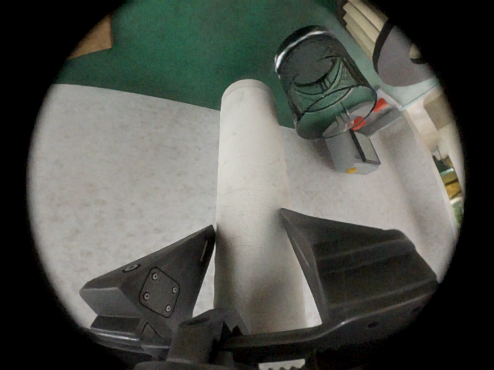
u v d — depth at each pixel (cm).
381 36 11.8
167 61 18.7
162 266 8.7
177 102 24.3
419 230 53.2
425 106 191.8
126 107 20.3
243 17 16.0
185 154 22.0
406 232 46.5
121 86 20.0
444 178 447.1
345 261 5.0
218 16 15.5
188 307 9.6
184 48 17.8
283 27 17.4
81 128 17.0
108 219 15.6
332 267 5.1
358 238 5.2
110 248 14.9
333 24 17.6
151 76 19.9
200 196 20.9
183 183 20.5
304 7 15.7
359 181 41.8
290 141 33.7
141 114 21.0
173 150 21.4
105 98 19.4
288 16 16.4
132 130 19.7
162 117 22.3
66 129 16.1
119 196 16.8
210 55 19.1
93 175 16.2
